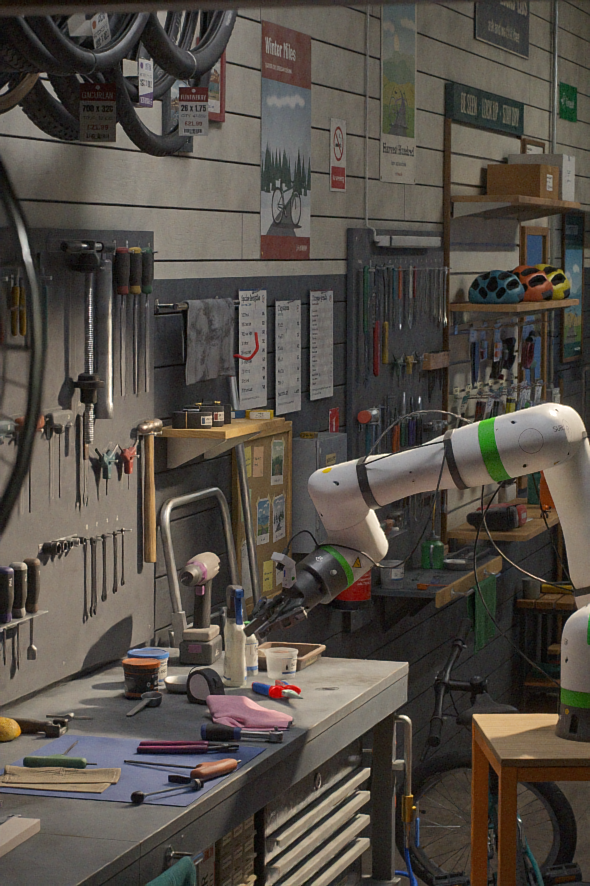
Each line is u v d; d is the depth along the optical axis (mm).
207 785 3721
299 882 4294
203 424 5036
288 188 5914
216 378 5237
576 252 9788
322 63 6183
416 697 7389
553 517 8048
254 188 5662
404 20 6981
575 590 4576
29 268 979
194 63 4243
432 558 7155
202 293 5322
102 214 4727
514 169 7936
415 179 7173
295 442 5986
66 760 3824
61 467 4511
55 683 4562
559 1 9316
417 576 6956
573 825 6068
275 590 5886
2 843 3292
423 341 7251
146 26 4038
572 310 9739
